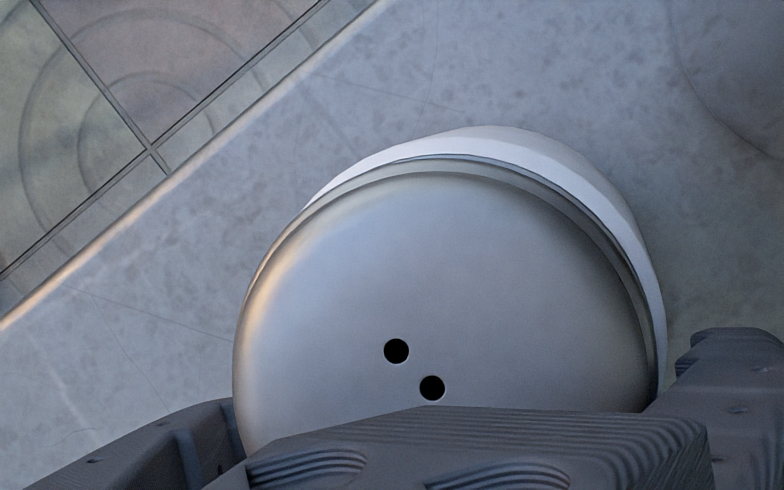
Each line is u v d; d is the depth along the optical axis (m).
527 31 0.198
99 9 0.973
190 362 0.208
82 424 0.211
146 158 0.973
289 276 0.094
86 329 0.210
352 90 0.202
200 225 0.207
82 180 0.981
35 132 0.985
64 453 0.212
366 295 0.092
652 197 0.196
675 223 0.196
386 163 0.108
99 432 0.211
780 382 0.089
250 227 0.206
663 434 0.050
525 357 0.091
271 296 0.094
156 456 0.104
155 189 0.209
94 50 0.975
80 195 0.982
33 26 0.981
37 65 0.982
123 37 0.971
